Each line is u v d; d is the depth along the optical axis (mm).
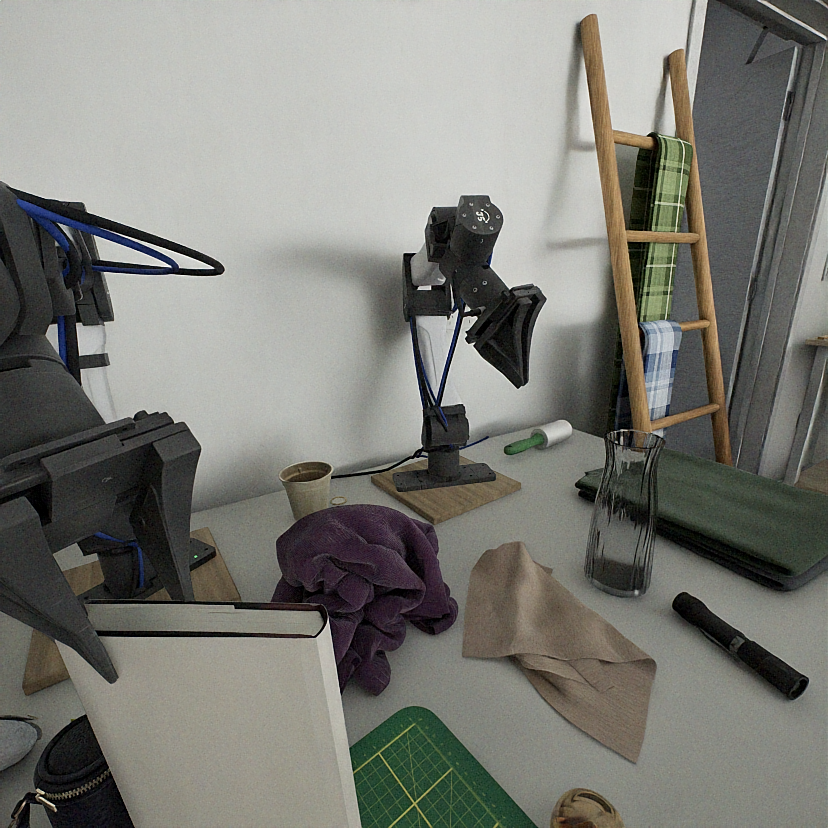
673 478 781
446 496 792
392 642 461
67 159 613
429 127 866
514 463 962
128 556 535
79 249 431
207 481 820
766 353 1979
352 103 783
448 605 519
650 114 1162
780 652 462
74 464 185
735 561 584
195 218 707
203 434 795
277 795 264
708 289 1154
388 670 443
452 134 894
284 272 796
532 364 1173
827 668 442
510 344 582
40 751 388
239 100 697
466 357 1055
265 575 615
